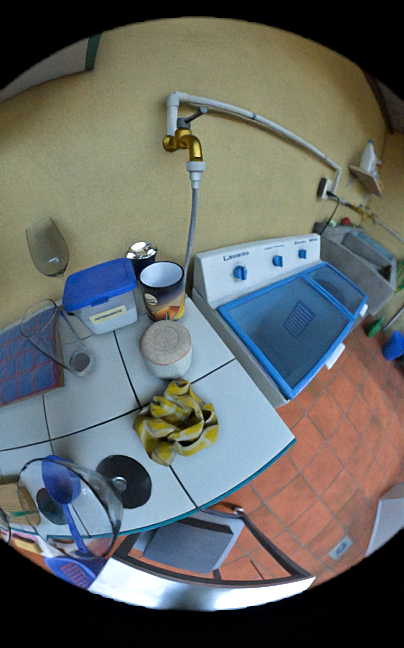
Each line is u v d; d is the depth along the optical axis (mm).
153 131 227
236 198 465
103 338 316
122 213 343
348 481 497
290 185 510
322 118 267
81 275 281
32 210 210
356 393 962
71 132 145
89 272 287
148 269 304
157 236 439
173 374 254
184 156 304
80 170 219
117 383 259
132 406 236
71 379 252
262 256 525
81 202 270
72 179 223
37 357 246
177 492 154
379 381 991
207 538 285
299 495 540
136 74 92
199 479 169
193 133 263
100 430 203
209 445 196
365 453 601
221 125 264
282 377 329
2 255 214
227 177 396
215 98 194
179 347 234
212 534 301
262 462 182
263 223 603
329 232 788
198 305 544
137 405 238
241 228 570
